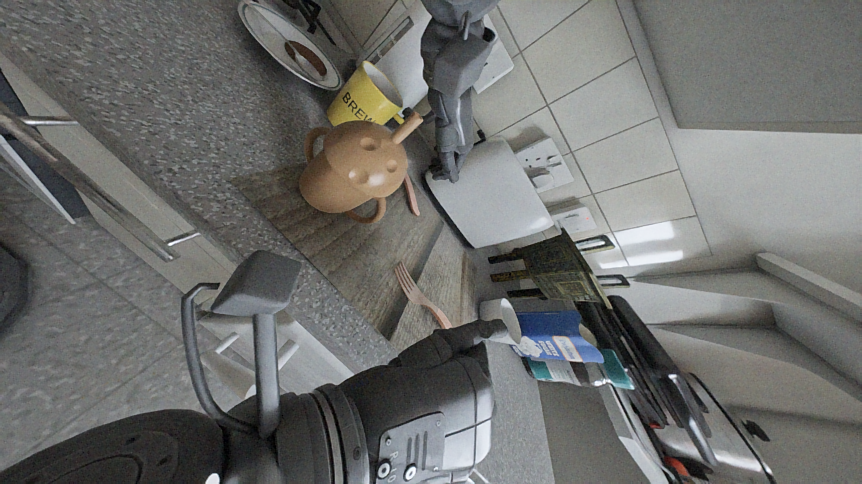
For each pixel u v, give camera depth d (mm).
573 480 710
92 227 611
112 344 553
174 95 158
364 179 147
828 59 197
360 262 219
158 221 280
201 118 165
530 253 489
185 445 69
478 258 510
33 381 462
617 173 471
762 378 589
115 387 530
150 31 165
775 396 601
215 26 216
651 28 342
